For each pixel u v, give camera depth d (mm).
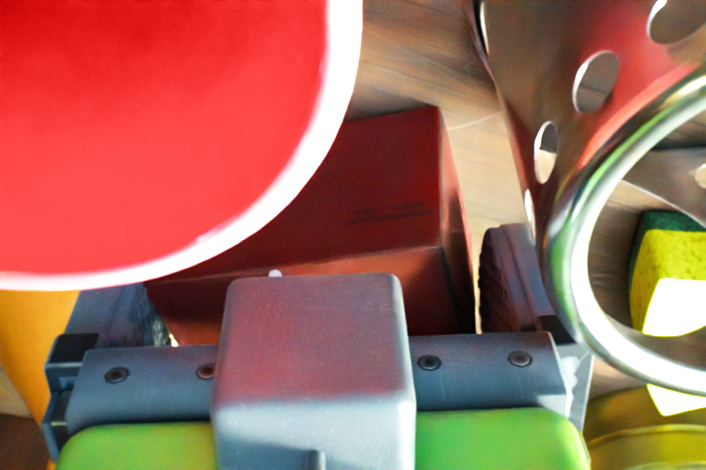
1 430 359
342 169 227
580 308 158
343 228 213
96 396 169
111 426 162
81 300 205
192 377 173
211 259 217
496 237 224
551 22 154
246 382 139
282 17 140
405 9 216
